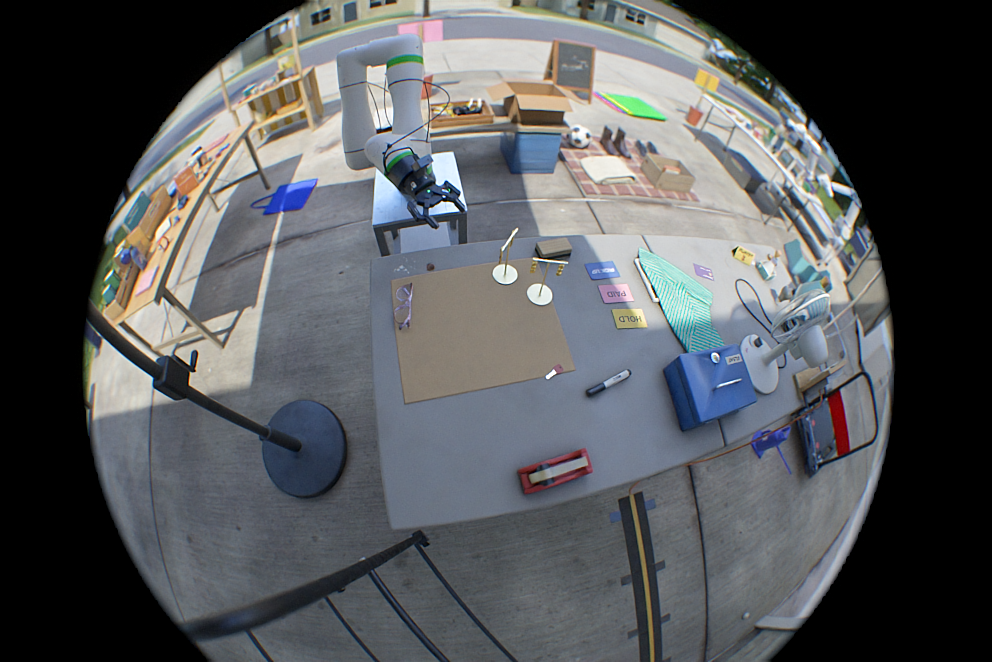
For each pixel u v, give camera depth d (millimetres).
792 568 1148
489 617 1181
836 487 1343
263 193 2161
